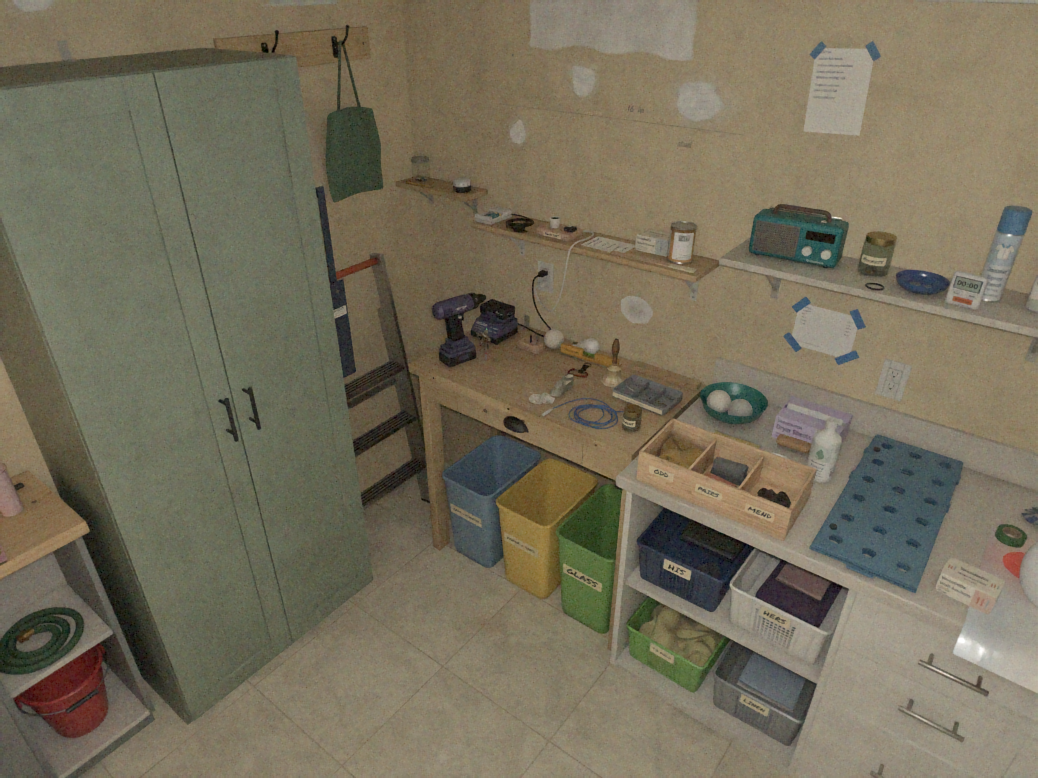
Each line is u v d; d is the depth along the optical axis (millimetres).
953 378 1880
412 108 2680
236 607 2209
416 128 2709
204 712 2227
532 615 2663
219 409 1925
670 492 1850
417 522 3118
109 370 1660
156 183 1604
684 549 2268
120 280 1615
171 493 1896
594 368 2459
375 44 2474
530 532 2561
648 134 2134
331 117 2360
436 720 2292
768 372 2202
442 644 2552
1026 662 1404
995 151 1623
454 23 2404
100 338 1620
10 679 1877
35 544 1723
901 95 1693
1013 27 1514
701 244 2174
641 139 2155
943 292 1704
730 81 1924
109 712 2193
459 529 2862
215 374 1882
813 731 1891
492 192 2605
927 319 1861
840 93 1770
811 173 1892
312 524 2365
